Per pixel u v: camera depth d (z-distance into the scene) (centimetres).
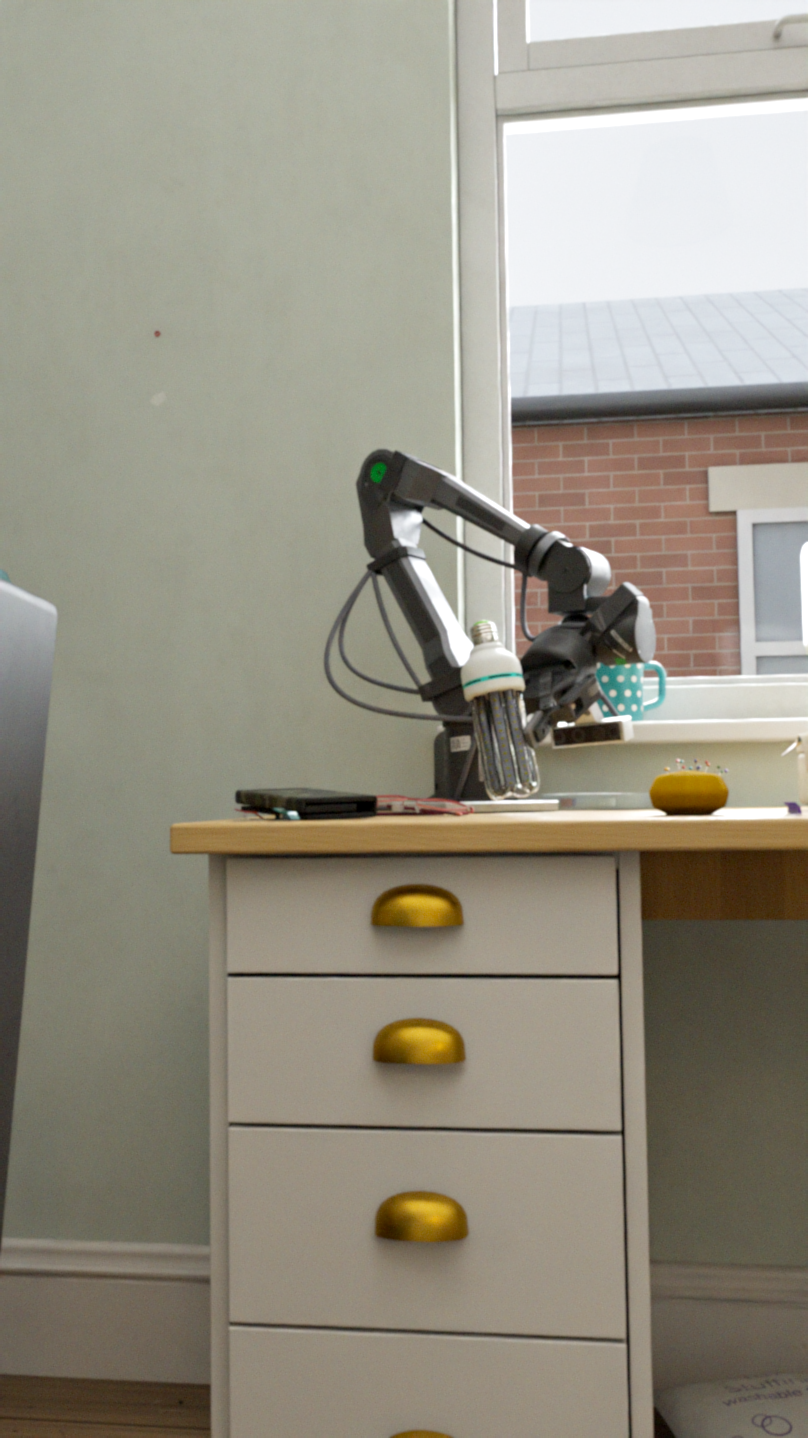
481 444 178.3
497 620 176.6
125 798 172.0
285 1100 109.1
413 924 106.1
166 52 177.0
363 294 171.4
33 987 172.3
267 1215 108.8
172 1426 153.5
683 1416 139.1
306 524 170.7
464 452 178.5
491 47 181.1
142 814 171.6
